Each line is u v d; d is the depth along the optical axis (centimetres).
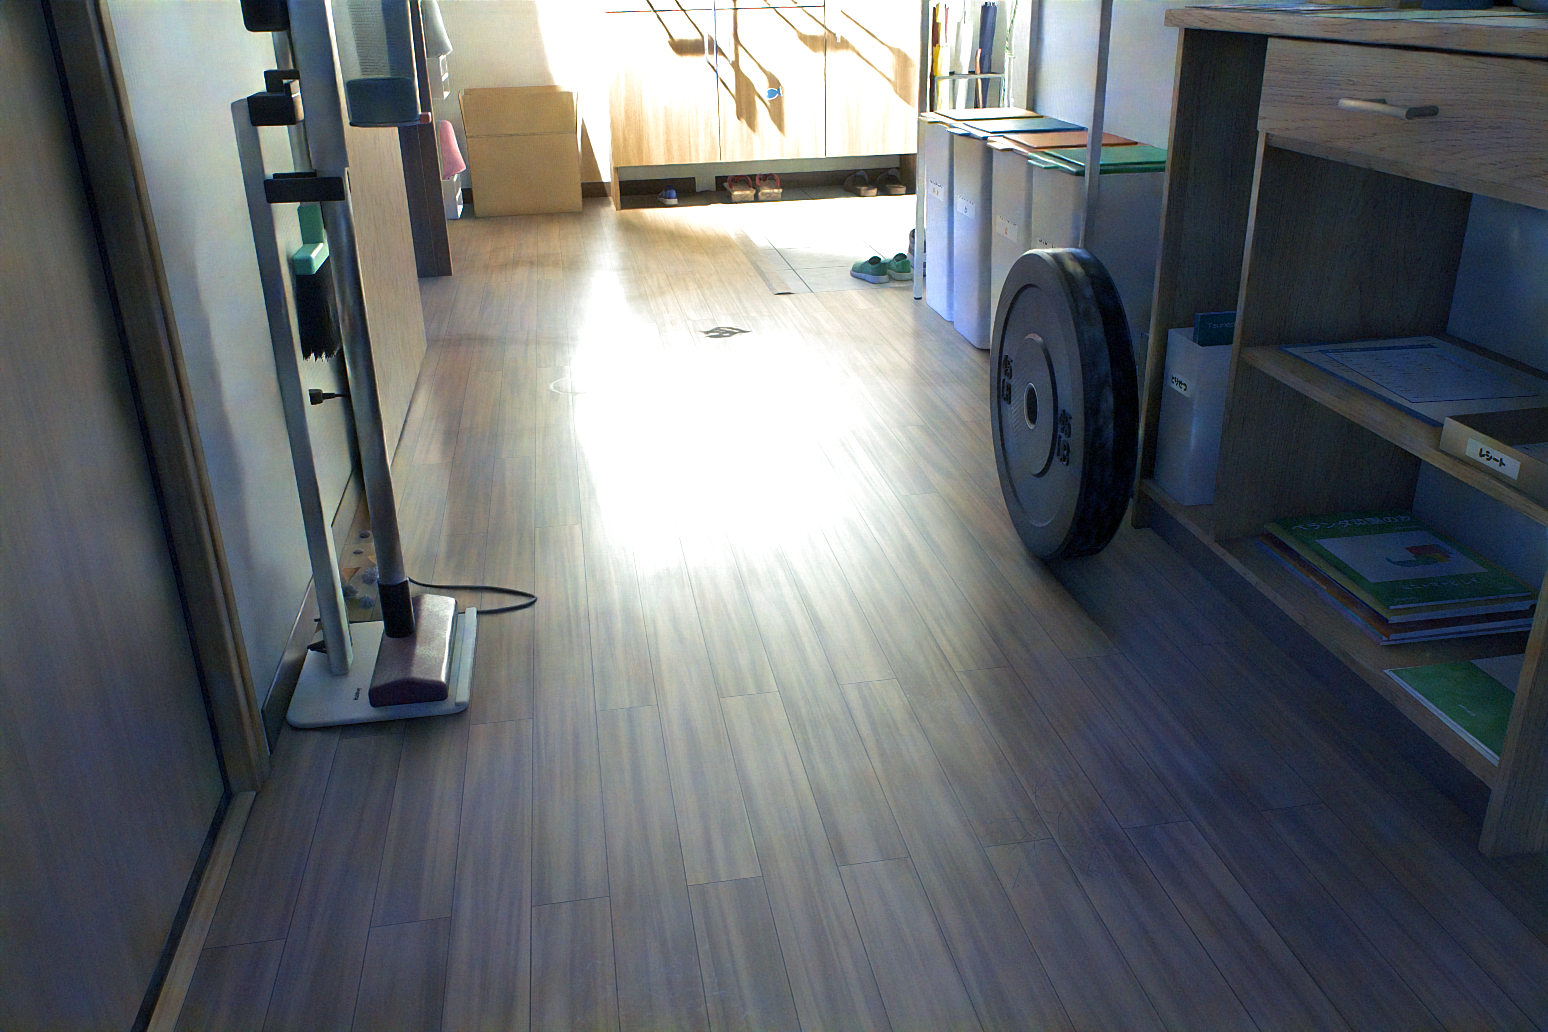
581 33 478.5
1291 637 160.3
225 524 135.8
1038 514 185.9
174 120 130.2
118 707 108.0
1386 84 126.9
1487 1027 104.6
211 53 146.8
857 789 136.8
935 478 219.2
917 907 119.5
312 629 171.1
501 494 216.9
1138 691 153.9
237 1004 110.0
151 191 120.9
